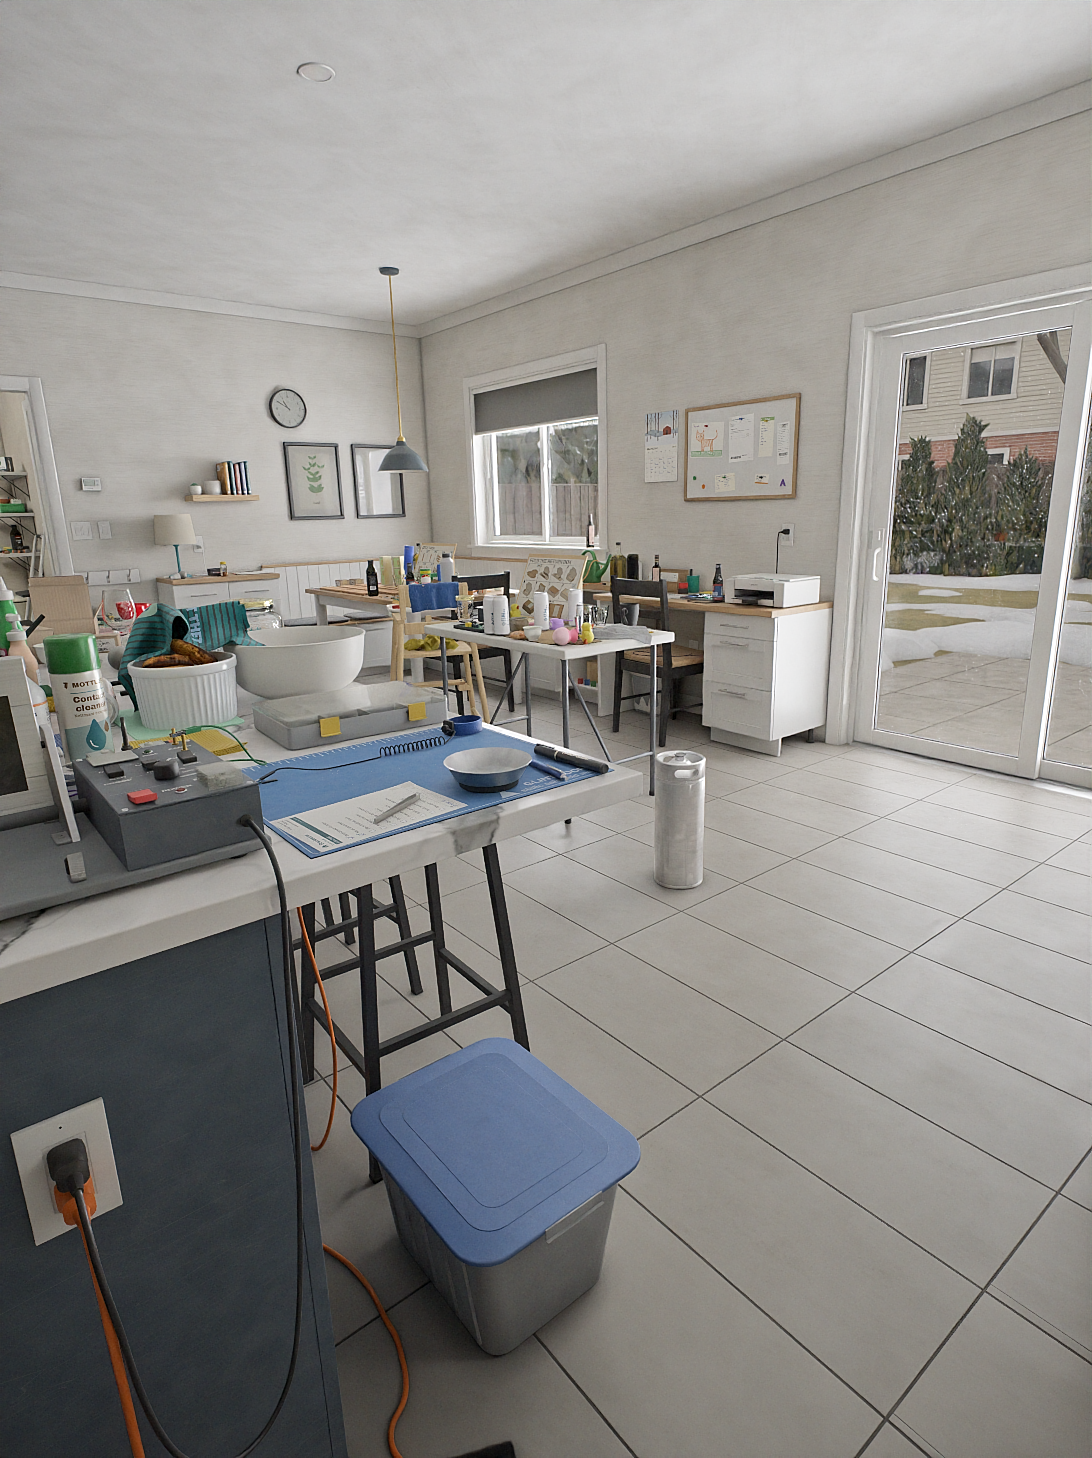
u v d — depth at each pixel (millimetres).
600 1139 1341
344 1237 1475
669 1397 1197
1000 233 3374
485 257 4932
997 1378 1212
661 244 4671
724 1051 1953
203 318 5747
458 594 4190
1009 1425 1150
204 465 5926
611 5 2492
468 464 6554
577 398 5501
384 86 2931
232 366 5923
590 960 2361
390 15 2515
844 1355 1250
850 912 2600
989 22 2631
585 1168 1283
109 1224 764
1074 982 2195
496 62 2793
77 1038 716
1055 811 3394
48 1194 719
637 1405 1187
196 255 4759
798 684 4211
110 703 1373
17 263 4824
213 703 1366
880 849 3069
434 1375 1236
